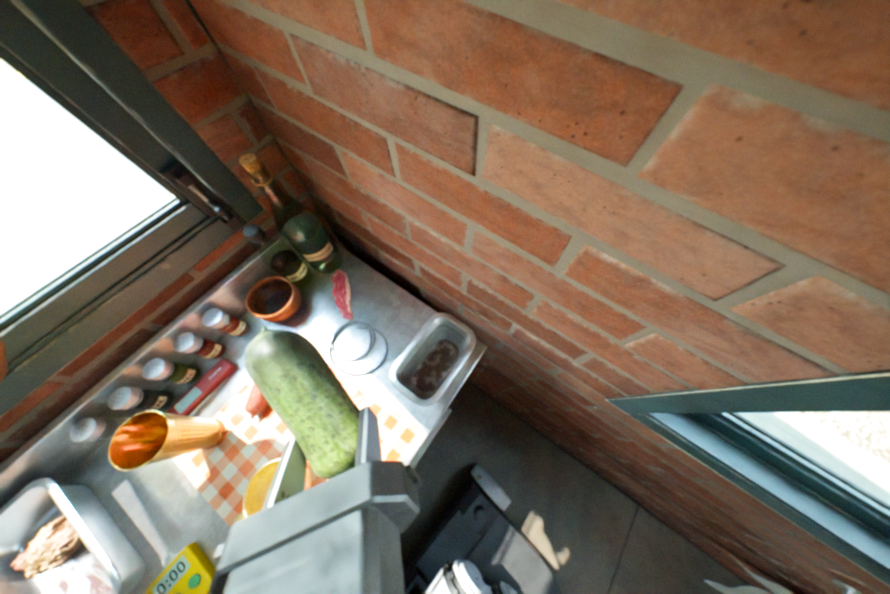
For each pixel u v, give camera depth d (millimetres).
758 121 134
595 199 218
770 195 152
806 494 428
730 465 436
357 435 206
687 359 297
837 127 123
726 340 247
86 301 419
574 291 326
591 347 403
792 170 140
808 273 172
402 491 162
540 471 1290
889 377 188
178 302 526
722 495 547
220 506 486
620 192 202
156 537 468
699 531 920
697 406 353
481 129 233
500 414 1387
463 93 216
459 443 1332
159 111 369
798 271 175
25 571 444
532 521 1212
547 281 343
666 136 162
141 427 439
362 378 580
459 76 208
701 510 716
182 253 485
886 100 110
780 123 130
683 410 382
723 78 132
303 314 636
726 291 212
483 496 1070
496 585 937
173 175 416
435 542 1027
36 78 293
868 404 212
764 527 545
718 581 1140
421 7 187
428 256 503
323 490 162
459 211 339
